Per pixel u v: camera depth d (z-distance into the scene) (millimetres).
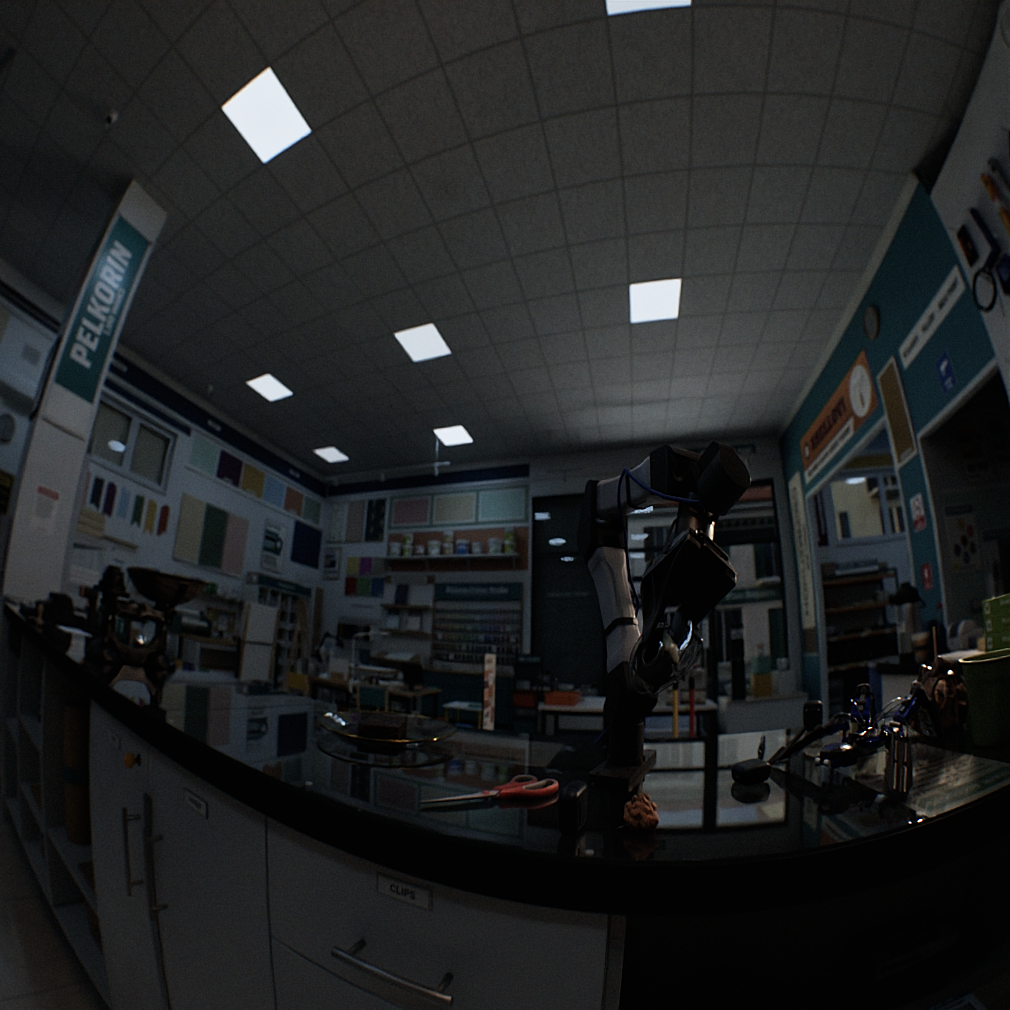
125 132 2182
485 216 3521
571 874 348
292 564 8507
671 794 531
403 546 8443
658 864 340
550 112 2625
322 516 9588
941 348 2315
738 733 5332
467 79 2417
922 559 2790
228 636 6521
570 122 2683
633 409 6480
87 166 2281
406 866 397
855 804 352
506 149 2922
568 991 329
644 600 515
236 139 2589
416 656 7909
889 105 1810
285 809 459
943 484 2612
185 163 2646
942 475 2630
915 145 1957
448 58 2277
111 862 586
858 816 322
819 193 2735
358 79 2356
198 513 6208
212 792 530
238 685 1217
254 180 2972
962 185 1620
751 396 5817
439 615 8037
